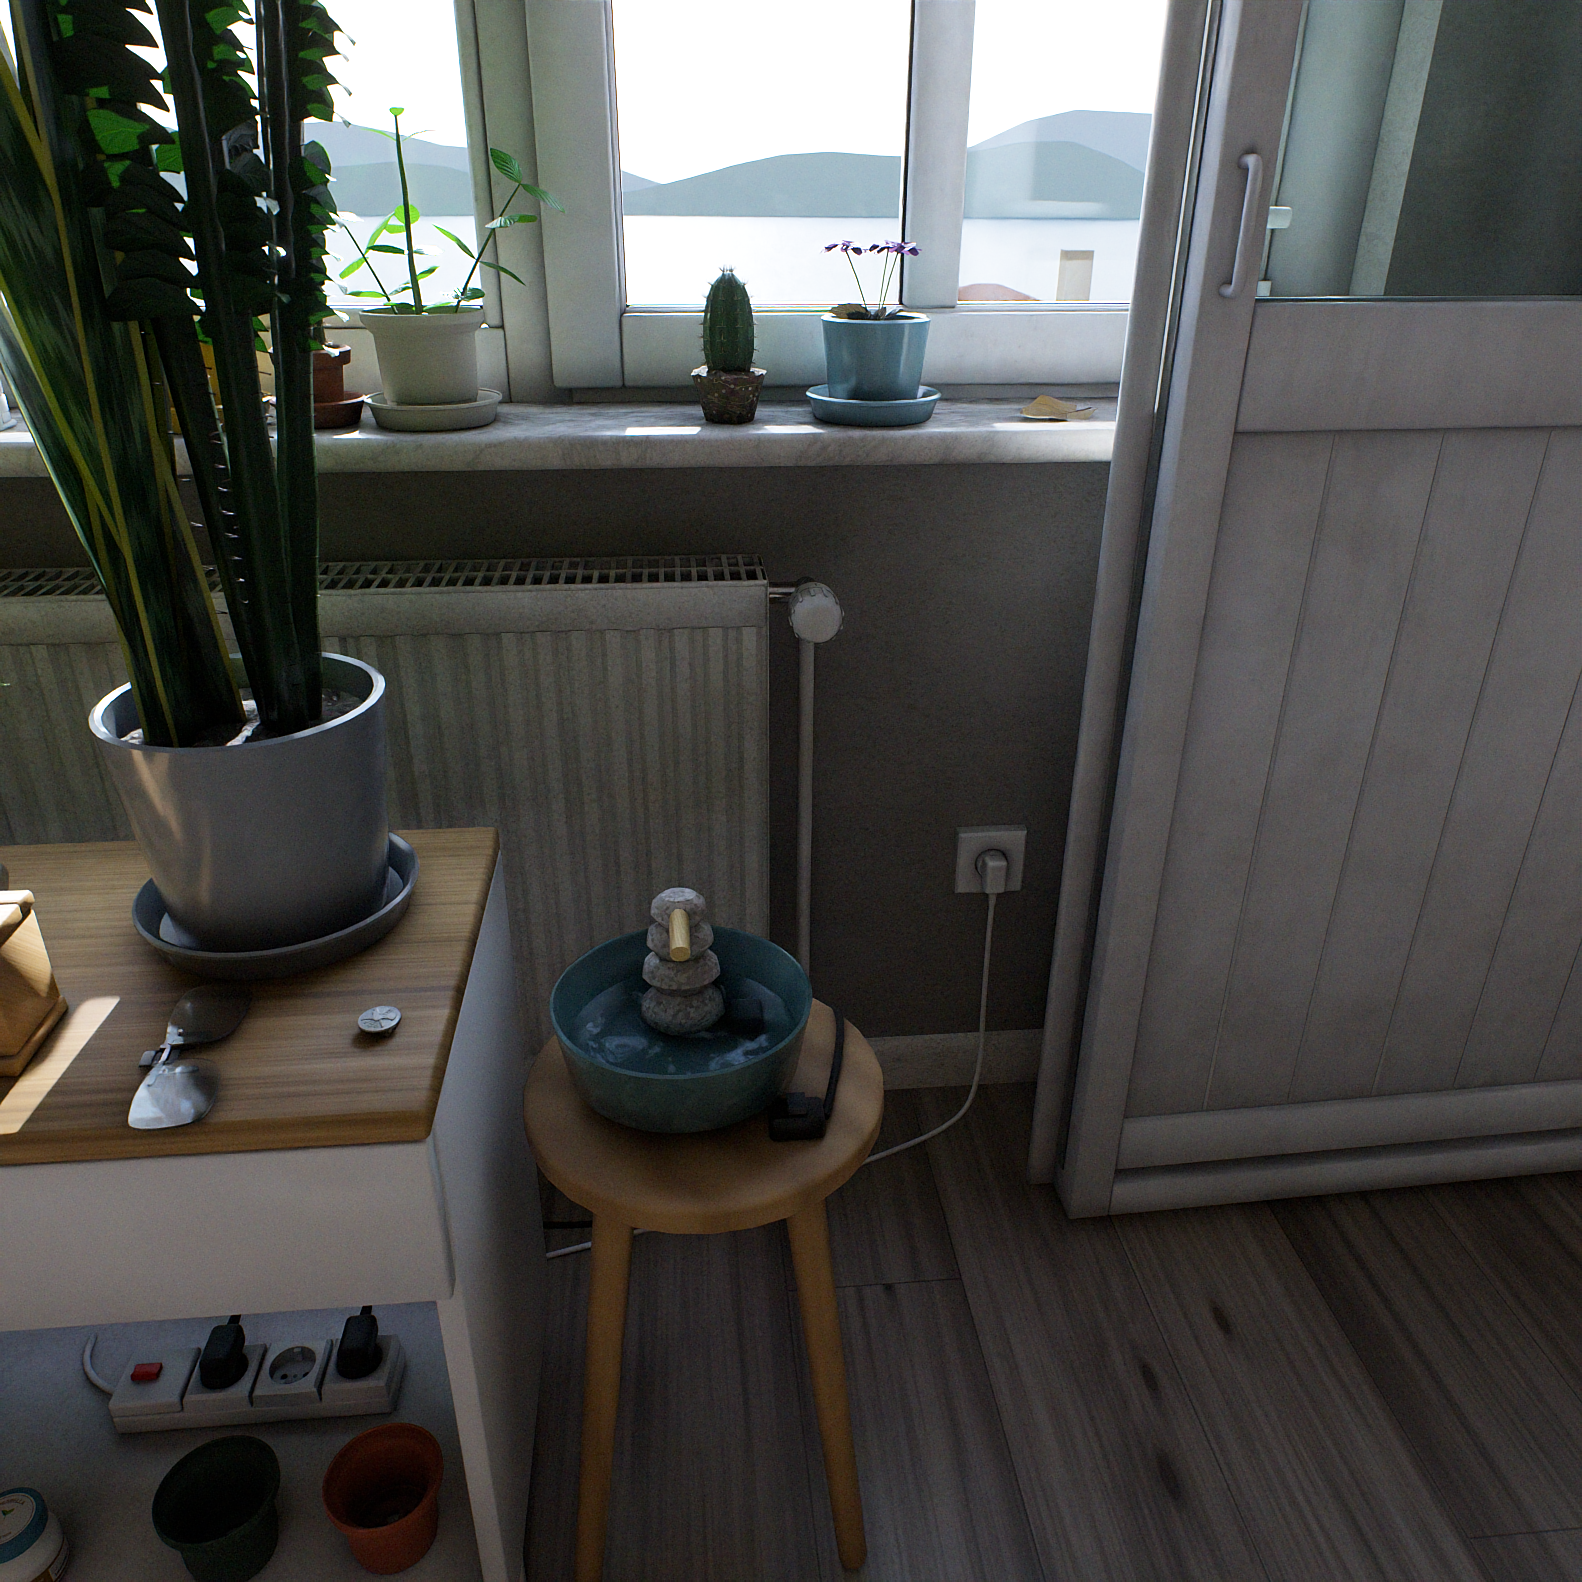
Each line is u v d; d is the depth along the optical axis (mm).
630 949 991
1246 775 1177
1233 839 1207
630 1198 838
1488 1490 1124
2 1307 724
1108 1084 1312
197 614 773
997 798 1462
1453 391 1025
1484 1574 1056
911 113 1203
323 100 676
